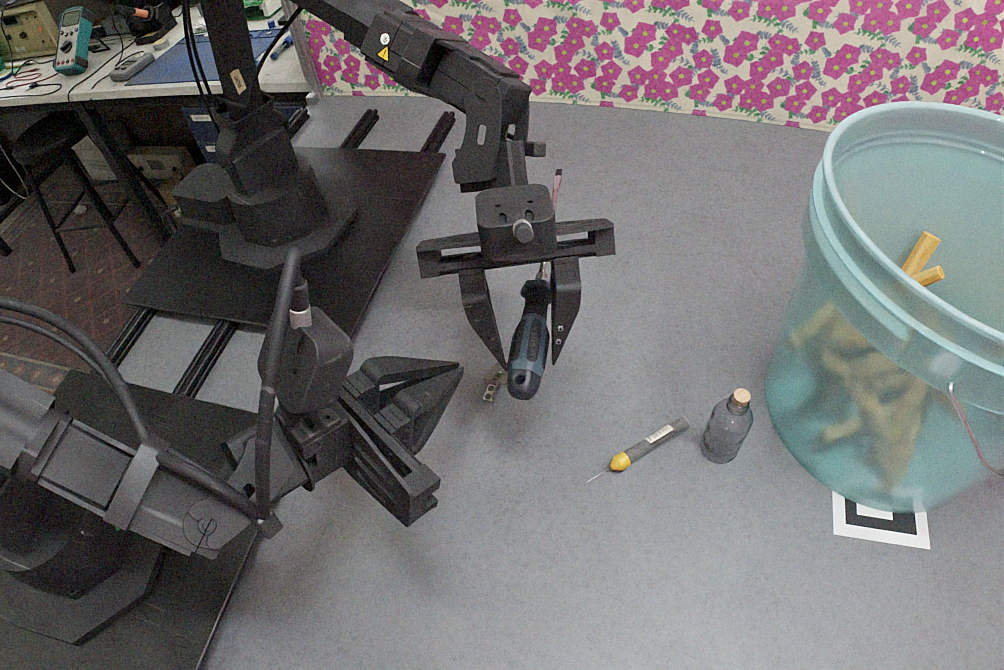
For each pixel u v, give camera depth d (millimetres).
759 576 504
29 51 1574
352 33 430
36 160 1663
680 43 883
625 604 501
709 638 475
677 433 603
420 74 413
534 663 476
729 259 752
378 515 572
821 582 493
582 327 700
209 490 313
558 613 501
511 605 509
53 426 271
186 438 612
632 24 879
